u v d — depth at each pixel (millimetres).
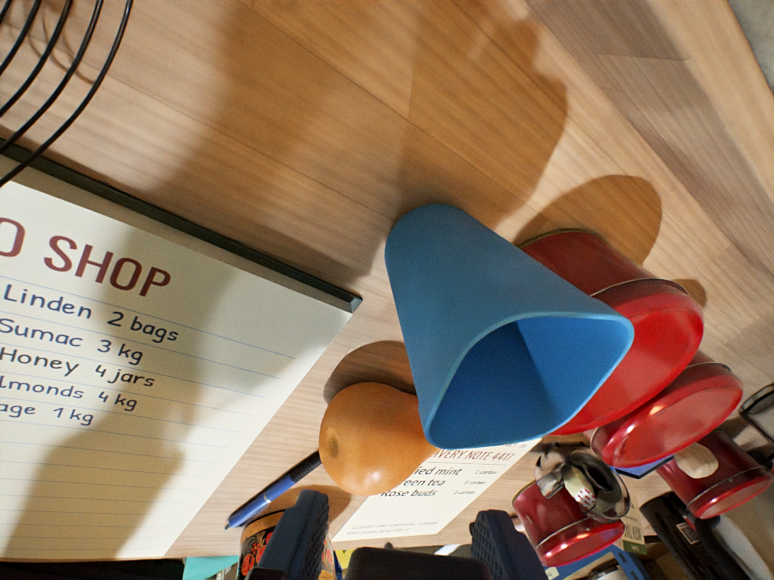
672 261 252
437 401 106
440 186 174
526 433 138
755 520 543
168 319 165
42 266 136
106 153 133
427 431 115
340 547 415
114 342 165
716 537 582
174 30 117
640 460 282
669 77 119
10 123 121
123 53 117
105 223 133
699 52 103
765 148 131
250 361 193
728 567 512
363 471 198
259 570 103
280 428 256
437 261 129
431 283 124
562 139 175
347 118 146
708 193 194
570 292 111
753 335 351
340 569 2081
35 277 138
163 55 120
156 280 152
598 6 109
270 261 172
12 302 141
